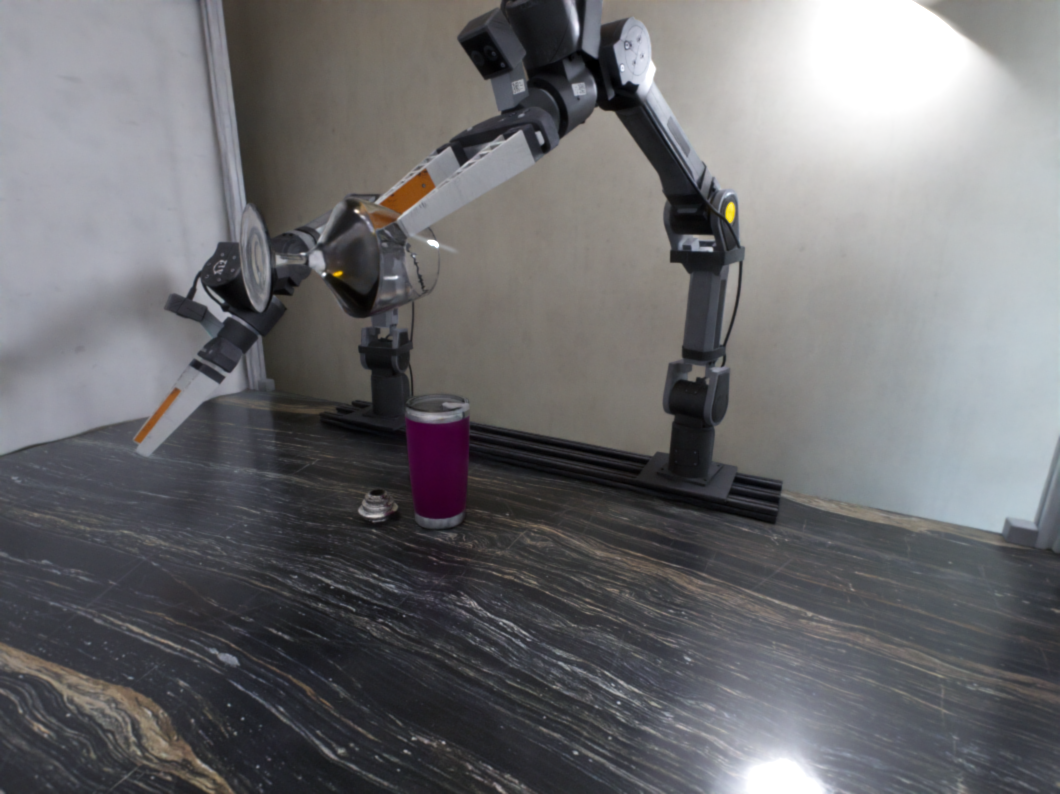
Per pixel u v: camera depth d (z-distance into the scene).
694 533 0.800
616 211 1.107
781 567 0.724
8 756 0.458
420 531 0.793
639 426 1.191
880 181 0.903
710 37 0.965
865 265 0.938
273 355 1.678
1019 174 0.827
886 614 0.640
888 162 0.893
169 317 1.268
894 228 0.909
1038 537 0.777
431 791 0.431
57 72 1.029
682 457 0.900
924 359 0.932
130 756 0.458
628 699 0.517
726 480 0.909
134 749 0.464
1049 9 0.776
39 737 0.474
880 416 0.980
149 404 1.241
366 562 0.719
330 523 0.811
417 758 0.458
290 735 0.477
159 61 1.178
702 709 0.508
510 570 0.707
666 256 1.083
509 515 0.841
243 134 1.521
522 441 1.075
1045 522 0.769
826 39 0.893
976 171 0.848
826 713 0.508
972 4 0.809
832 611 0.643
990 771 0.458
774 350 1.033
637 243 1.103
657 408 1.163
